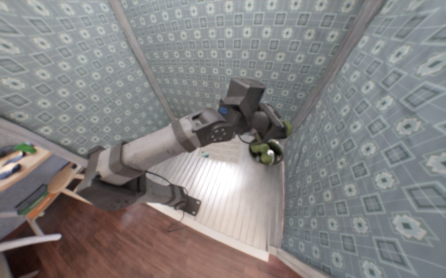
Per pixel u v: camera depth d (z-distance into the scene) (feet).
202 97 2.080
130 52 1.603
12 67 0.712
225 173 1.962
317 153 1.119
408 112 0.436
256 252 1.270
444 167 0.314
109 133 1.621
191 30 1.267
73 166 4.093
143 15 1.265
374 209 0.494
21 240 2.377
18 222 3.136
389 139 0.501
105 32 1.231
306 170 1.243
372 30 0.676
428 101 0.376
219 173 2.008
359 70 0.768
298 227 1.091
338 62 0.987
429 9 0.424
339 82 0.987
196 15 1.132
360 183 0.609
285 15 0.918
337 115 0.943
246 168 2.039
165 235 3.239
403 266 0.341
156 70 1.923
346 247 0.569
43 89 0.884
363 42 0.750
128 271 2.657
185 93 2.143
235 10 1.006
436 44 0.384
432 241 0.304
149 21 1.307
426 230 0.318
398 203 0.405
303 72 1.228
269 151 2.197
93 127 1.402
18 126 0.756
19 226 3.151
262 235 1.371
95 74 1.276
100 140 1.520
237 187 1.830
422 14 0.439
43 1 0.758
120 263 2.766
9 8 0.671
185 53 1.521
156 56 1.697
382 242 0.417
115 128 1.692
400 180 0.419
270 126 0.881
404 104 0.456
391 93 0.523
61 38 0.900
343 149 0.803
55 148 1.028
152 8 1.179
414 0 0.475
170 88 2.168
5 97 0.713
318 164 1.061
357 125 0.720
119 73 1.547
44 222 3.380
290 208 1.362
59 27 0.865
